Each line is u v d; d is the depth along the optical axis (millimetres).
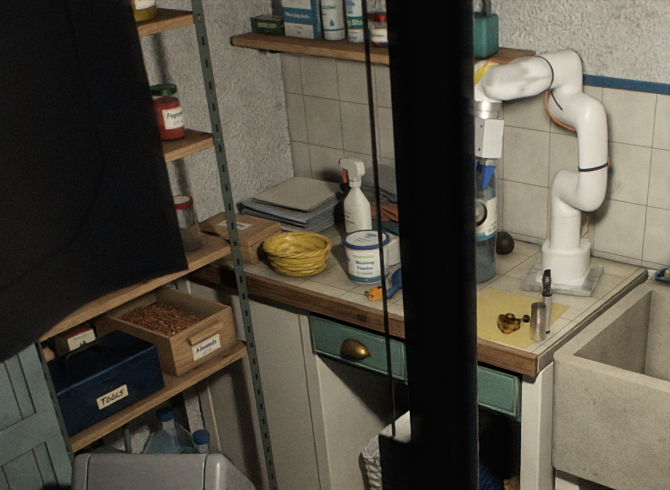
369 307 2578
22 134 439
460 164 968
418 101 932
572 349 2342
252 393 3115
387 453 1194
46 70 442
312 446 3063
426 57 904
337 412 2998
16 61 429
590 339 2381
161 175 498
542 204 2816
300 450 3111
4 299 441
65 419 2424
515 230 2915
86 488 2122
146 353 2559
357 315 2597
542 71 2239
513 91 2223
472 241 1010
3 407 2137
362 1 908
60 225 471
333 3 2754
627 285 2640
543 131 2700
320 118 3150
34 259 457
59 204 468
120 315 2875
